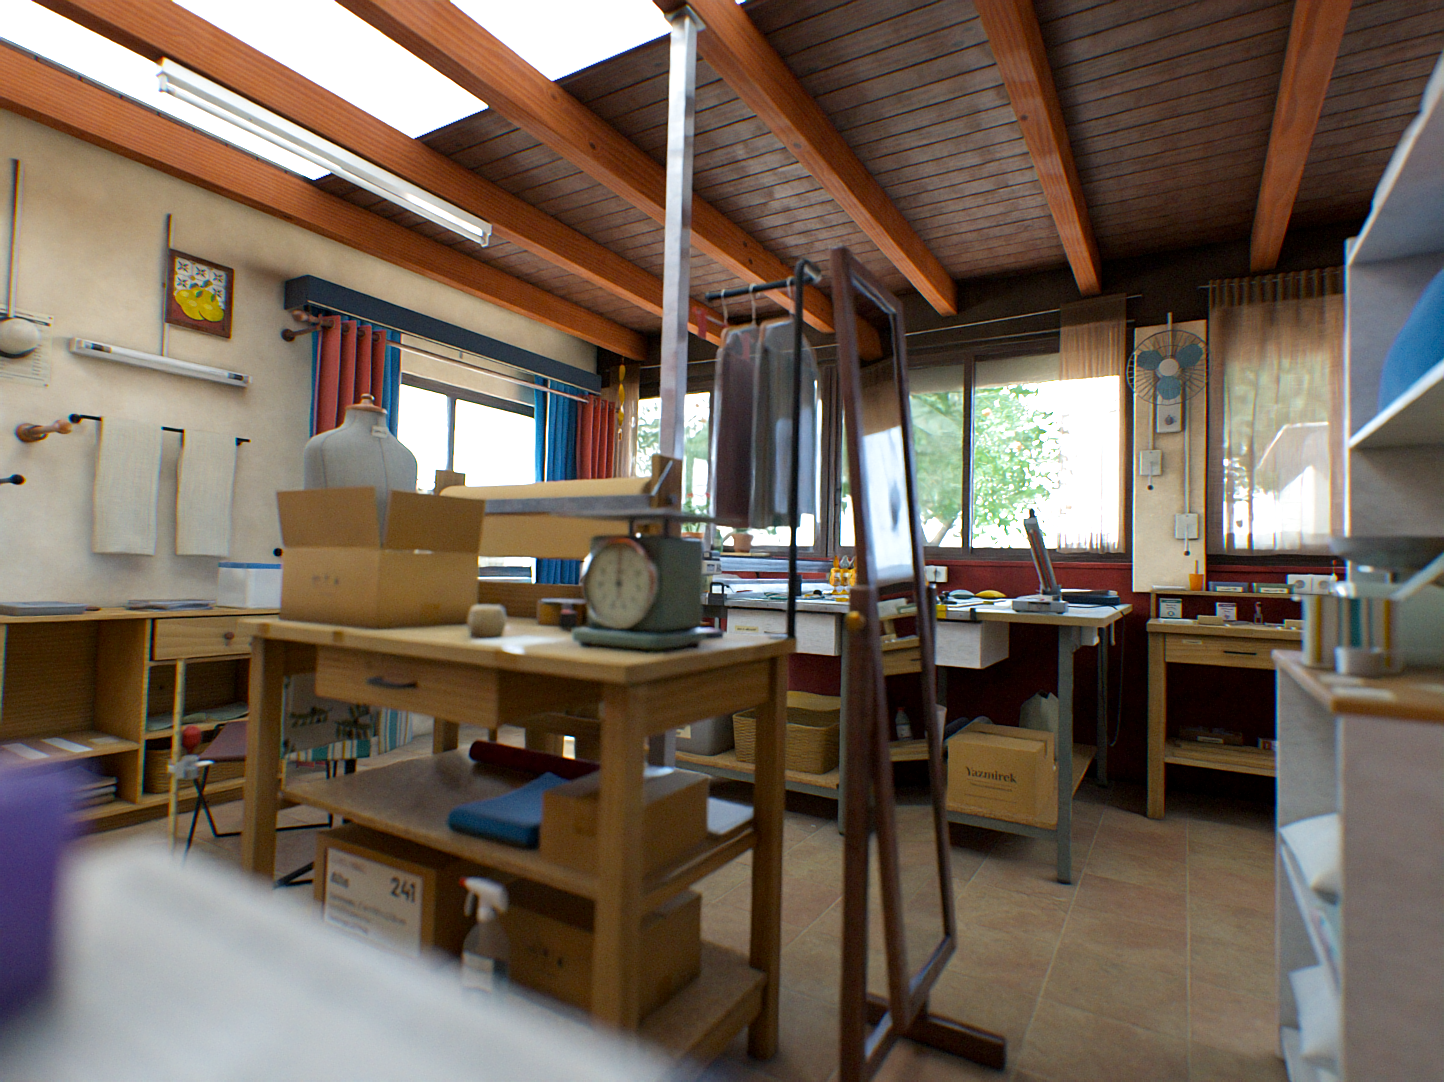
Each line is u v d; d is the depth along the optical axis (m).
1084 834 2.996
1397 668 1.266
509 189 3.327
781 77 2.421
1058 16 2.209
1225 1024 1.739
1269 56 2.353
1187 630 3.160
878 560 1.448
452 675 1.366
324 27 2.381
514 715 1.351
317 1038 0.219
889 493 1.544
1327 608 1.317
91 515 3.046
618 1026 1.148
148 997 0.236
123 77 2.660
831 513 4.694
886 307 1.651
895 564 1.531
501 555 1.938
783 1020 1.708
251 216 3.563
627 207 3.464
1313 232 3.472
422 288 4.362
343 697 1.529
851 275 1.477
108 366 3.092
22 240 2.862
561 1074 0.206
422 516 1.641
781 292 4.017
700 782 1.471
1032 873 2.590
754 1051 1.578
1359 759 0.975
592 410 5.151
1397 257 1.576
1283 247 3.527
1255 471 3.530
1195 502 3.635
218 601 3.256
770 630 3.059
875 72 2.479
